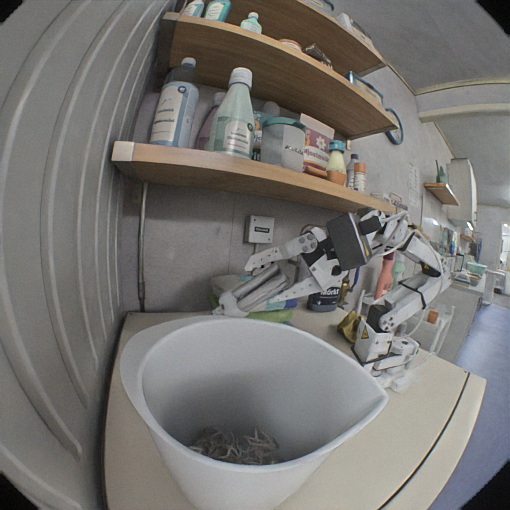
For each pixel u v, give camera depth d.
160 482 0.088
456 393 0.160
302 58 0.343
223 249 0.605
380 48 0.747
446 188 1.007
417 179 1.085
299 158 0.404
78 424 0.094
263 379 0.144
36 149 0.073
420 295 0.207
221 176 0.370
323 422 0.092
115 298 0.359
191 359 0.125
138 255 0.459
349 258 0.147
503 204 2.087
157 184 0.499
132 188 0.470
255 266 0.244
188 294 0.582
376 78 0.807
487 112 0.484
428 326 0.545
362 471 0.101
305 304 0.612
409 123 1.000
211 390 0.140
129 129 0.343
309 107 0.570
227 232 0.602
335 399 0.091
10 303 0.058
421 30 0.389
